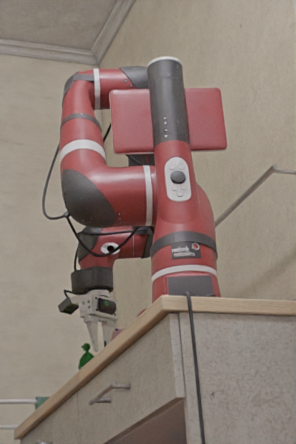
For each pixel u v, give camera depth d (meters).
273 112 2.665
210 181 3.042
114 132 2.169
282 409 1.794
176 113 2.135
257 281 2.684
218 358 1.793
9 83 4.122
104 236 2.484
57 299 3.800
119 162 3.930
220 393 1.766
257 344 1.831
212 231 2.046
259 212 2.703
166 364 1.793
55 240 3.899
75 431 2.318
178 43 3.394
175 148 2.097
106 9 4.004
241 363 1.804
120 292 3.802
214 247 2.023
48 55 4.231
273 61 2.686
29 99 4.123
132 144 2.157
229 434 1.739
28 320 3.726
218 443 1.725
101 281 2.441
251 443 1.747
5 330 3.680
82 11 4.005
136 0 3.868
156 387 1.833
